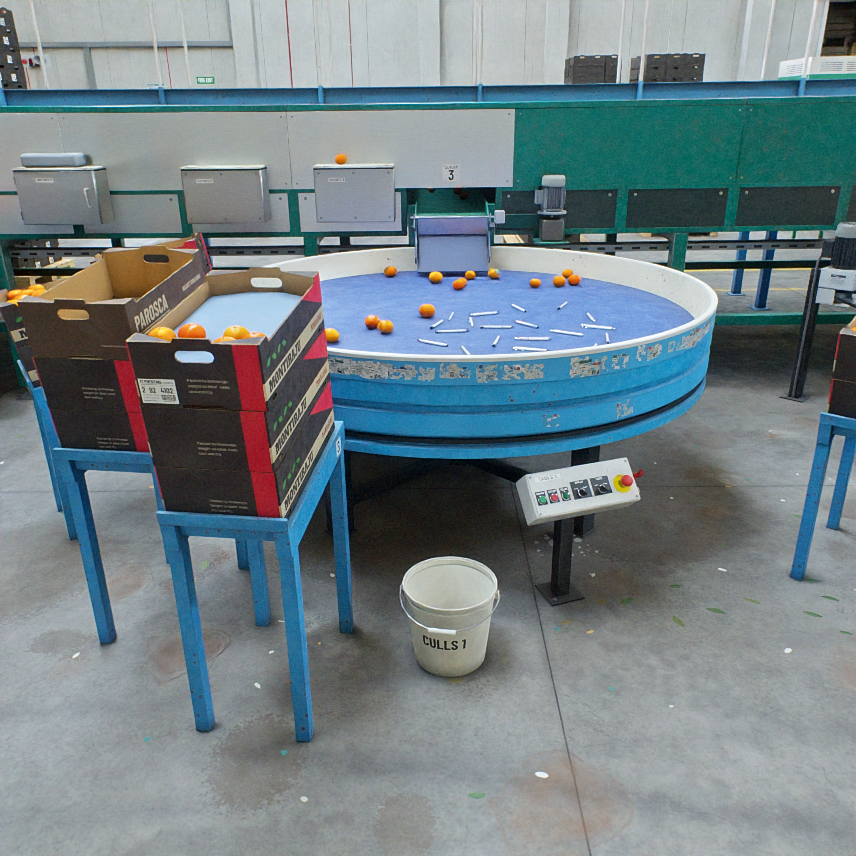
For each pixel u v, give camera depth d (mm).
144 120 4088
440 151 4138
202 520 1843
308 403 1991
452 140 4116
